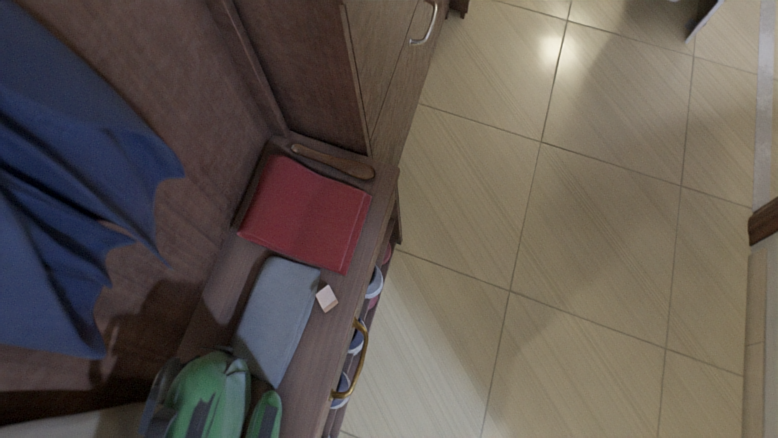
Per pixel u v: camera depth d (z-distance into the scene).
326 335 0.968
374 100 1.055
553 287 1.460
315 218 1.031
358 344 1.152
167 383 0.750
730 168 1.600
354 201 1.047
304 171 1.050
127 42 0.646
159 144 0.641
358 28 0.836
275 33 0.840
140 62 0.677
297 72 0.921
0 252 0.400
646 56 1.752
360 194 1.054
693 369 1.383
